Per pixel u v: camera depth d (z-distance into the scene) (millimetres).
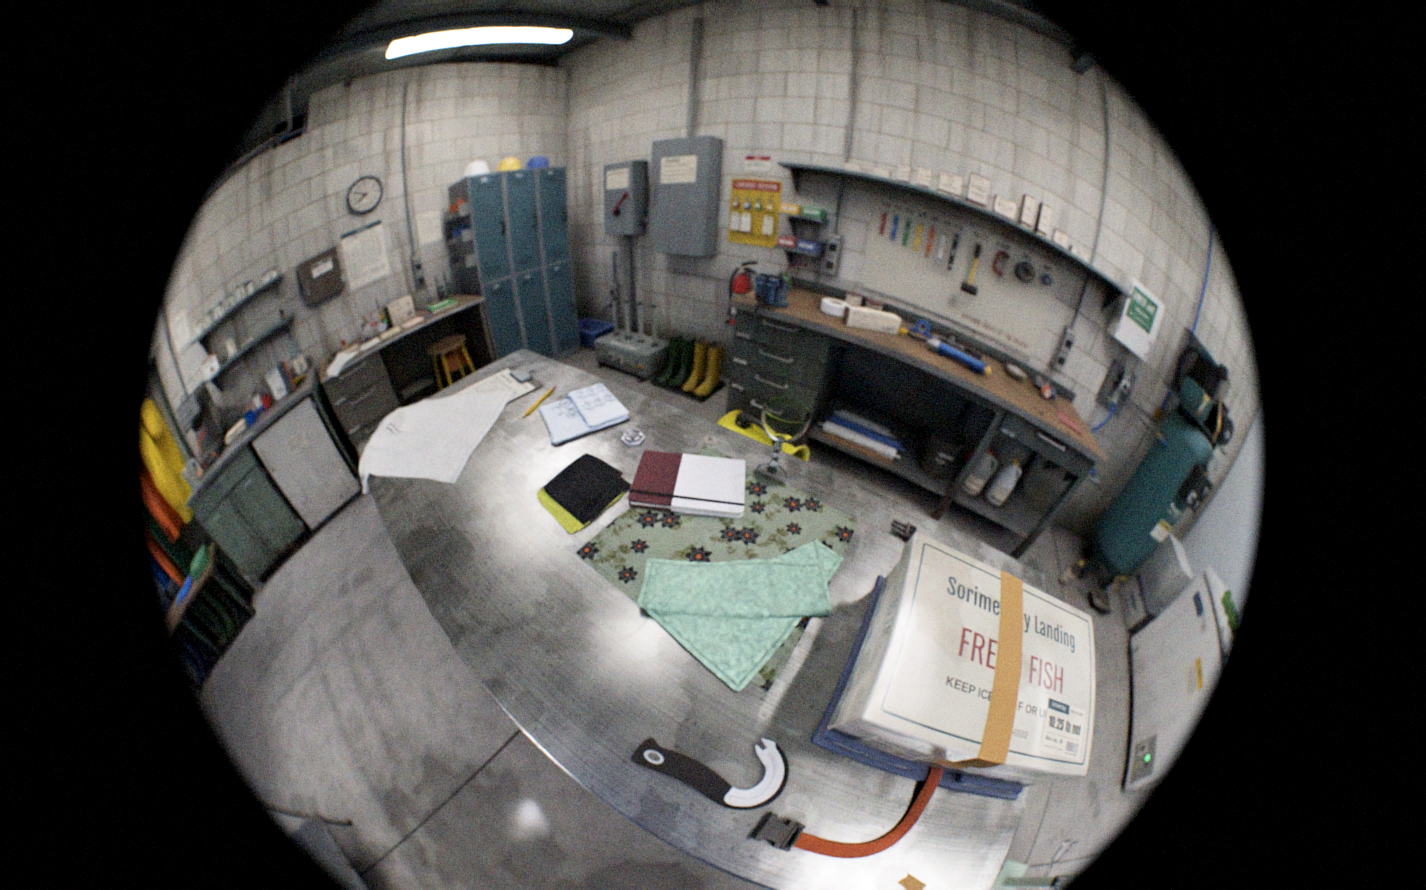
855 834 214
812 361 1680
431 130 1177
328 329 1325
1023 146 719
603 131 1992
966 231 1263
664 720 350
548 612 451
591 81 1673
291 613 835
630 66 1481
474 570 485
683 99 1570
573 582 495
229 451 581
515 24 647
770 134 1520
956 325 1617
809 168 1419
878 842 195
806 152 1499
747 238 2062
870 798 252
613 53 1418
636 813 250
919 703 242
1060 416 1087
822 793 268
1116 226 559
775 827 231
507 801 645
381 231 1359
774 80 1238
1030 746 162
